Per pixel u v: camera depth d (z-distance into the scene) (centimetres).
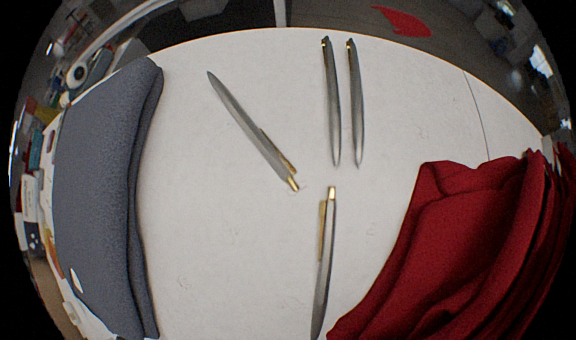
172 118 13.6
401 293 8.8
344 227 11.7
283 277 11.2
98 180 8.7
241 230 11.8
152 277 11.0
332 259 10.7
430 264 9.0
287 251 11.5
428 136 12.8
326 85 13.1
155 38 105.7
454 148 12.5
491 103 13.6
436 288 8.6
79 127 9.8
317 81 13.8
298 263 11.4
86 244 7.5
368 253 11.3
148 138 13.4
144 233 11.8
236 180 12.5
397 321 8.3
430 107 13.3
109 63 32.0
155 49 101.6
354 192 12.1
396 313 8.5
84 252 7.3
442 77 14.0
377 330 8.3
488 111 13.3
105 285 7.1
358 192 12.1
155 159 13.0
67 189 8.5
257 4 105.3
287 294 10.9
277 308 10.7
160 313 10.2
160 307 10.4
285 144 12.9
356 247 11.4
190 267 11.3
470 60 125.0
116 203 9.0
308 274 11.2
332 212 11.1
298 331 10.2
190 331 10.0
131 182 11.0
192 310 10.5
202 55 14.9
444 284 8.6
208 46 15.1
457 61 122.4
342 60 14.2
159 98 14.1
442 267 8.9
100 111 9.8
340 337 9.7
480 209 9.4
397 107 13.3
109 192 8.7
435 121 13.0
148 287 10.8
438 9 149.5
